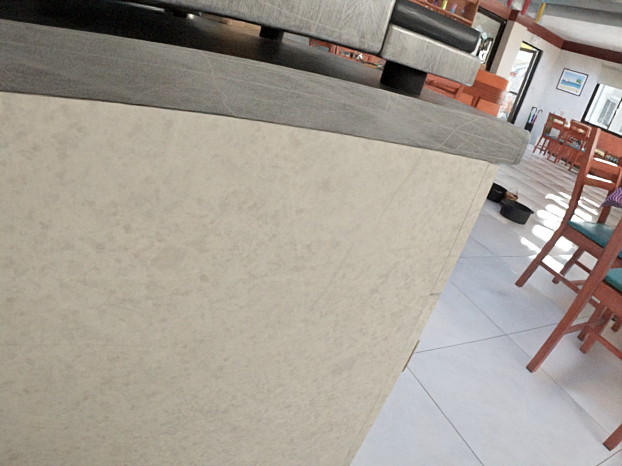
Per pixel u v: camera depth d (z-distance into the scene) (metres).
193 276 0.292
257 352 0.359
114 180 0.235
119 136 0.224
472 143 0.338
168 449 0.381
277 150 0.270
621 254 1.623
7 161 0.203
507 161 0.368
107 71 0.204
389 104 0.287
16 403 0.282
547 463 1.081
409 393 1.227
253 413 0.404
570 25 7.209
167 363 0.324
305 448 0.483
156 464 0.387
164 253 0.274
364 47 0.268
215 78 0.230
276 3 0.231
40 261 0.239
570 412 1.305
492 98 6.092
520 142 0.363
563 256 2.772
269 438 0.440
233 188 0.271
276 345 0.364
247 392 0.382
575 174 7.246
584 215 4.230
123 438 0.348
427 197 0.348
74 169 0.222
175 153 0.243
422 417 1.149
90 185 0.231
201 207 0.268
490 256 2.386
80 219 0.238
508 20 7.981
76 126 0.211
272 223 0.297
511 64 8.370
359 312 0.388
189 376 0.341
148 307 0.290
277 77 0.245
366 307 0.388
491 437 1.132
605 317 1.597
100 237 0.249
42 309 0.255
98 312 0.274
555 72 9.162
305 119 0.267
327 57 0.501
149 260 0.272
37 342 0.265
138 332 0.297
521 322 1.785
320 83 0.258
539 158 7.577
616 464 1.129
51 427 0.308
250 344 0.351
